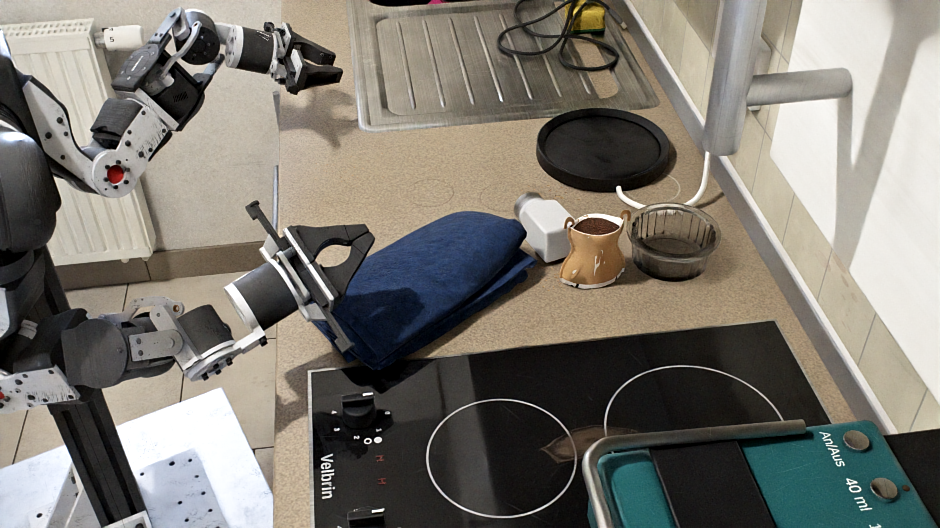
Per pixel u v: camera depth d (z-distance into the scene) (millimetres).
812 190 338
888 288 294
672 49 1458
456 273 1075
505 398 999
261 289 923
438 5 1714
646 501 621
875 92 290
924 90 265
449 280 1070
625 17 1655
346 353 1048
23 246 839
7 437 2157
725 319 1091
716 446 646
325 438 962
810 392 999
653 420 973
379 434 964
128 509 1319
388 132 1401
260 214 969
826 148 324
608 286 1137
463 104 1466
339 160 1348
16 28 2034
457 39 1624
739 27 284
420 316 1042
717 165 1301
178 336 883
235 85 2245
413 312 1043
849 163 310
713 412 980
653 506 618
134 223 2328
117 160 1173
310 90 1497
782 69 1090
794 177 351
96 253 2368
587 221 1109
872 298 304
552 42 1615
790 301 1107
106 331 903
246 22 2152
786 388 1003
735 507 608
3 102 902
